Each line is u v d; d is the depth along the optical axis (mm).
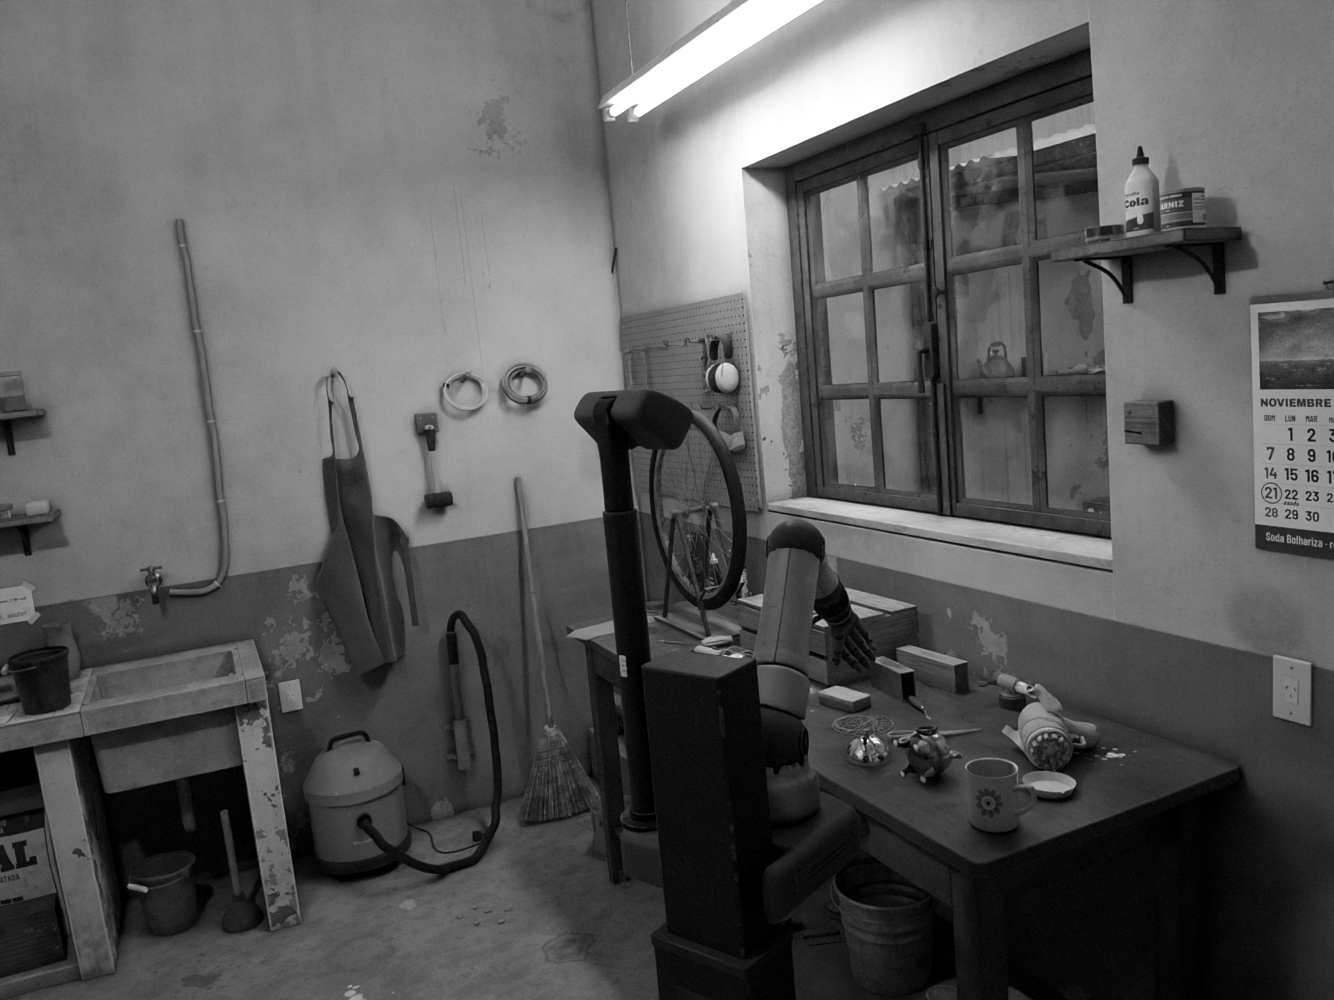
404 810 3837
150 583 3568
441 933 3304
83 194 3462
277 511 3814
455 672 4071
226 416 3715
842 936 2721
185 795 3457
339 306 3846
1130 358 2046
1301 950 1862
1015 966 2518
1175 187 1899
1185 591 2006
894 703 2436
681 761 1423
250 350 3730
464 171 3999
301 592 3871
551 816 4015
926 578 2714
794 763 1530
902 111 2695
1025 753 2009
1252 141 1745
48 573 3514
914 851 1898
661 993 1500
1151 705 2116
